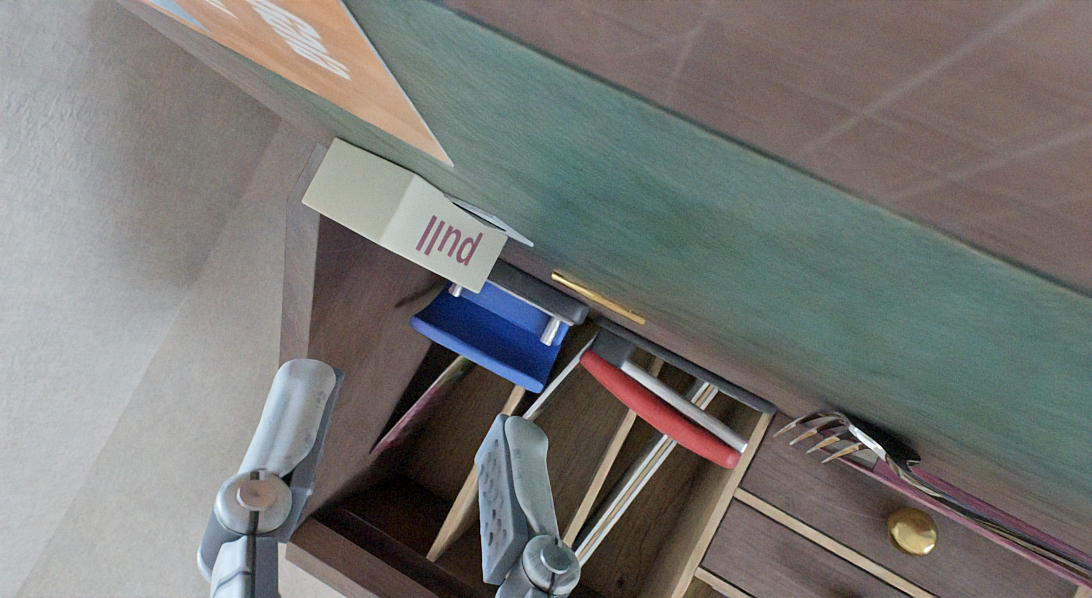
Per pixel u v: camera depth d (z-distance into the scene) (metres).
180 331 0.883
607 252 0.171
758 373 0.306
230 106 0.799
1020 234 0.053
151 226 0.776
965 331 0.083
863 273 0.080
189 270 0.867
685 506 0.715
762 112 0.055
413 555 0.602
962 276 0.066
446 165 0.169
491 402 0.774
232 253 0.884
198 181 0.808
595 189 0.108
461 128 0.116
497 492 0.154
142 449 0.876
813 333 0.135
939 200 0.054
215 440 0.864
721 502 0.572
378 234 0.220
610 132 0.077
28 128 0.602
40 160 0.624
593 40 0.058
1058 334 0.068
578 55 0.062
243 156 0.858
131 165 0.713
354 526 0.612
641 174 0.087
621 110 0.068
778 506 0.567
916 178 0.053
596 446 0.754
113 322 0.794
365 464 0.638
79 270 0.717
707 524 0.572
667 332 0.349
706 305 0.173
